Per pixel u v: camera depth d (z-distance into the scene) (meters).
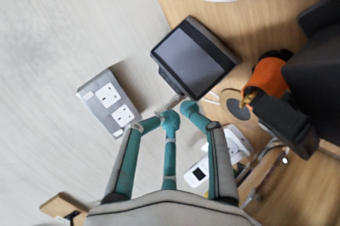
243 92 0.190
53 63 0.290
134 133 0.125
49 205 0.334
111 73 0.311
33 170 0.314
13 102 0.266
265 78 0.163
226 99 0.337
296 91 0.110
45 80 0.290
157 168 0.499
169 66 0.267
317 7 0.093
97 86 0.303
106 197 0.067
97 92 0.307
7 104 0.260
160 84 0.419
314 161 0.151
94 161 0.387
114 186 0.073
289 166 0.178
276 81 0.157
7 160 0.278
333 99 0.069
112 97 0.324
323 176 0.127
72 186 0.374
